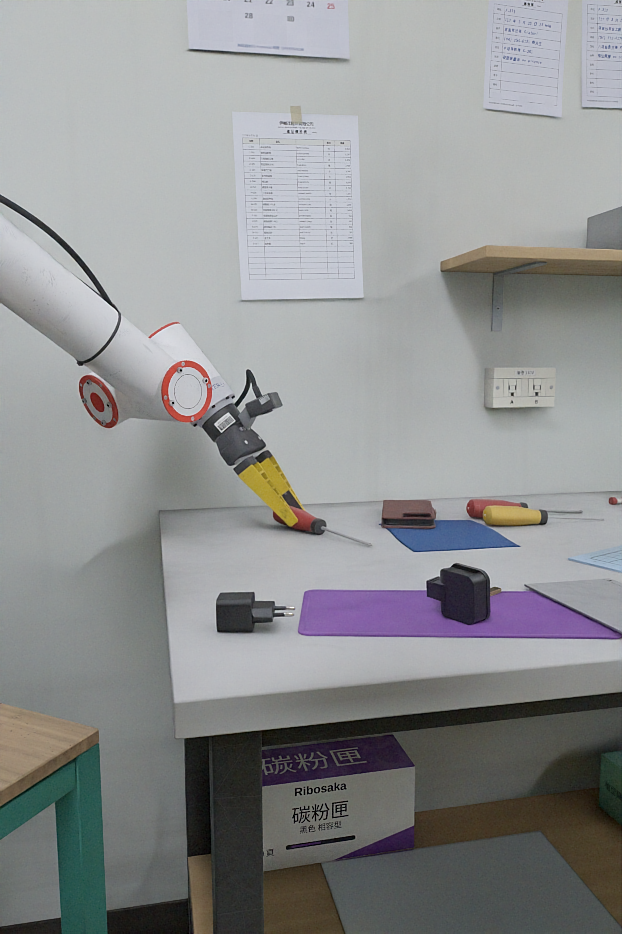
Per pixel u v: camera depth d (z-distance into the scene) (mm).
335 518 1190
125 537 1262
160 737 1320
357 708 574
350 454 1328
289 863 1242
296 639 664
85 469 1234
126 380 920
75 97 1159
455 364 1348
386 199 1283
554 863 1248
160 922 1359
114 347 888
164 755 1326
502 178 1322
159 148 1194
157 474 1260
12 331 1183
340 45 1228
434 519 1164
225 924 617
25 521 1224
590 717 1507
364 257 1288
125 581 1272
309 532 1091
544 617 715
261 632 682
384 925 1111
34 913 1313
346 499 1337
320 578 855
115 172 1185
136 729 1309
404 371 1329
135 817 1330
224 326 1252
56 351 1201
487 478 1390
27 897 1306
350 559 938
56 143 1161
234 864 612
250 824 611
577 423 1415
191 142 1203
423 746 1434
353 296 1287
